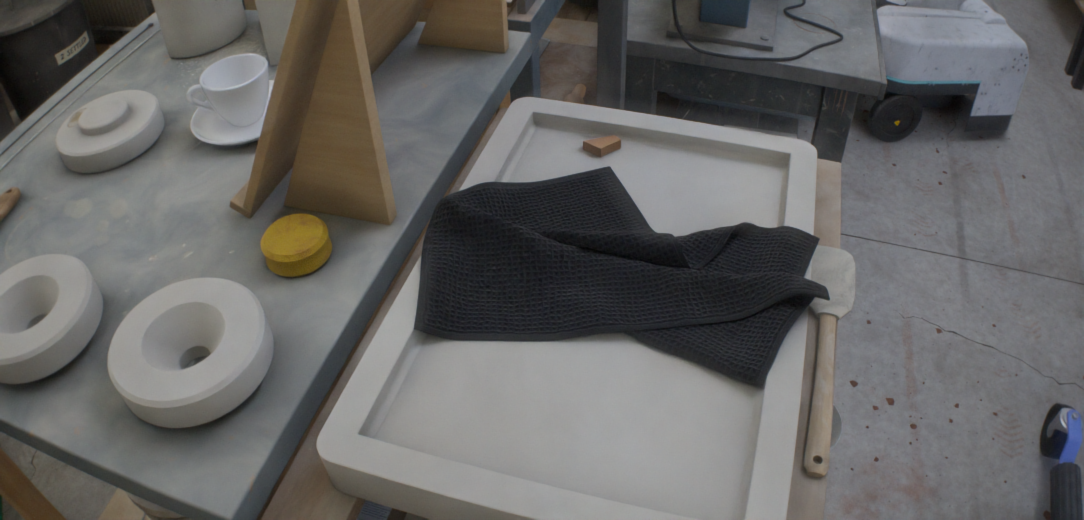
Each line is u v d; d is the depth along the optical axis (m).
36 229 0.833
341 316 0.721
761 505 0.541
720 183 0.832
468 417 0.629
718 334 0.675
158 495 0.593
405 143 0.915
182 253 0.792
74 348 0.669
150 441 0.622
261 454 0.614
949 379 1.666
